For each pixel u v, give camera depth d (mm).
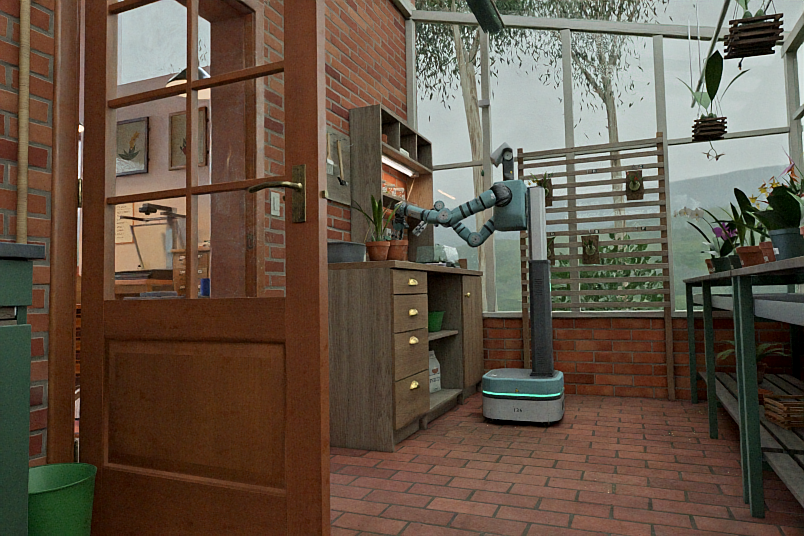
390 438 2615
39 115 1688
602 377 3885
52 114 1728
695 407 3484
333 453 2619
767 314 1647
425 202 4395
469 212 3167
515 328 4132
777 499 1950
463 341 3721
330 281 2775
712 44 2713
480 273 4143
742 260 2452
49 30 1731
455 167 4377
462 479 2222
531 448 2641
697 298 3379
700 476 2202
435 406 3187
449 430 3022
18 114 1601
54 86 1730
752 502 1799
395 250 2917
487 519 1825
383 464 2437
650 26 3876
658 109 3831
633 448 2611
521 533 1718
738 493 2010
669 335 3699
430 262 3905
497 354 4169
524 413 3050
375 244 2747
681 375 3699
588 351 3931
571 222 3958
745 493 1910
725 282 2759
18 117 1601
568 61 4075
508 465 2388
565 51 4086
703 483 2125
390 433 2616
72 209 1757
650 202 3769
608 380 3869
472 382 3865
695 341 3681
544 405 3021
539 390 3030
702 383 3652
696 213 3097
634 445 2664
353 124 3562
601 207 3887
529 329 4091
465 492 2079
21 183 1587
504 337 4156
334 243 2843
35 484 1514
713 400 2752
